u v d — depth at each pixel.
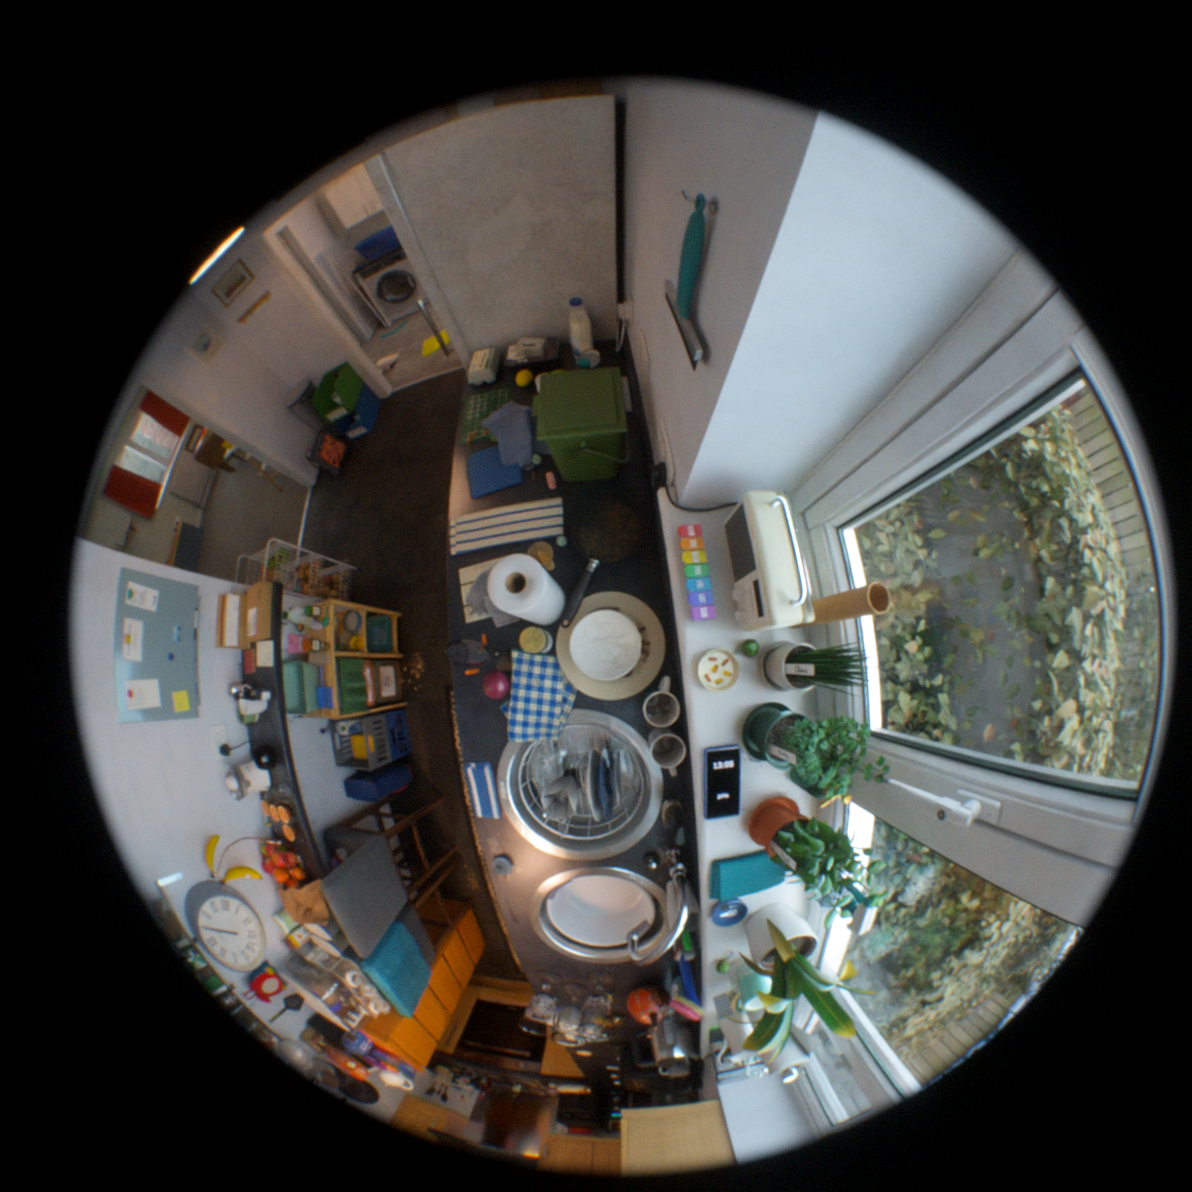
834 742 0.354
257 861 0.540
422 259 0.409
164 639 0.361
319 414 1.495
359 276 1.216
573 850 0.720
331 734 1.250
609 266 0.588
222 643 0.656
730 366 0.247
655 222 0.274
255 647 0.775
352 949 0.619
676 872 0.628
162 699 0.319
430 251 0.393
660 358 0.498
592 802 0.691
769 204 0.081
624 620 0.694
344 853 0.902
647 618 0.752
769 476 0.476
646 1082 0.400
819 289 0.140
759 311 0.177
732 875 0.490
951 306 0.092
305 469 1.672
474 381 0.825
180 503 1.356
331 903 0.572
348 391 1.460
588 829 0.792
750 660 0.547
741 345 0.218
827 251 0.100
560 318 0.774
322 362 1.237
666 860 0.711
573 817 0.875
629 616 0.761
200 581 0.555
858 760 0.352
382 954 0.635
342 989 0.477
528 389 0.853
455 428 1.824
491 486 0.805
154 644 0.307
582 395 0.597
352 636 1.351
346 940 0.607
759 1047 0.230
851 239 0.080
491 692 0.702
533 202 0.327
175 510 1.287
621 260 0.631
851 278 0.118
